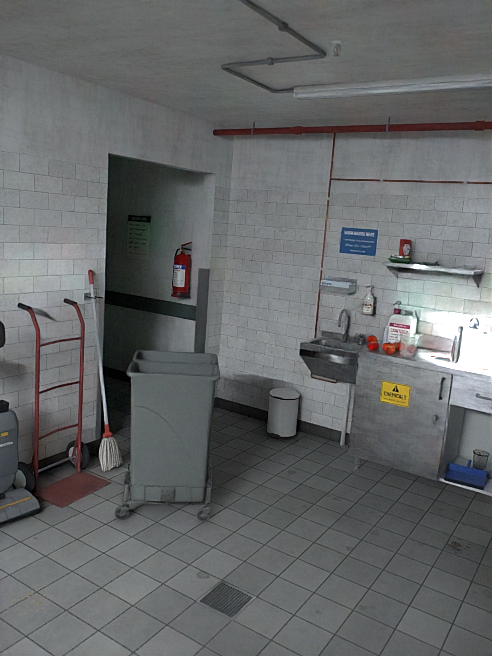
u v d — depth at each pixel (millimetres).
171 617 2477
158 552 2951
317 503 3612
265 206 4813
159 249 5501
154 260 5551
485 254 3916
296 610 2585
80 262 3722
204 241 4914
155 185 5440
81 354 3606
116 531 3117
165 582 2712
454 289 4052
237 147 4899
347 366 4166
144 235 5582
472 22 2109
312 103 3666
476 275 3828
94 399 4021
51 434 3747
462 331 3652
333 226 4499
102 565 2806
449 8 1998
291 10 2127
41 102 3297
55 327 3636
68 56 2995
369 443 3972
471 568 3023
